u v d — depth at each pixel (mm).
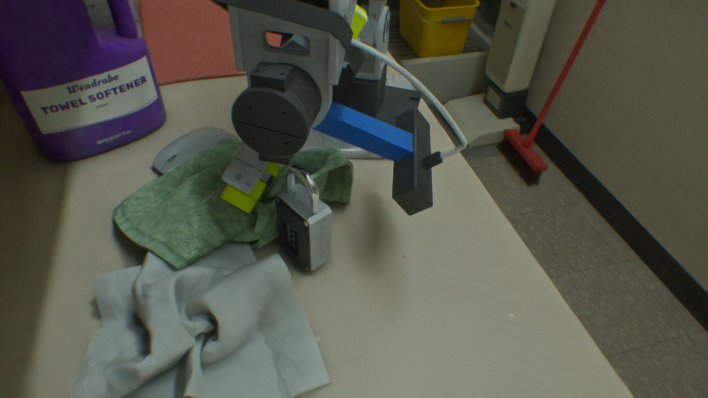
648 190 1640
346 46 343
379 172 603
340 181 531
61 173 581
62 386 392
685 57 1430
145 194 536
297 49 354
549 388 406
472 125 2152
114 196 556
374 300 464
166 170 575
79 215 532
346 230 529
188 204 476
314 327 440
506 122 2156
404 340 434
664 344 1461
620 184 1757
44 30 490
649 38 1538
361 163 615
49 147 573
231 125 666
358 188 580
